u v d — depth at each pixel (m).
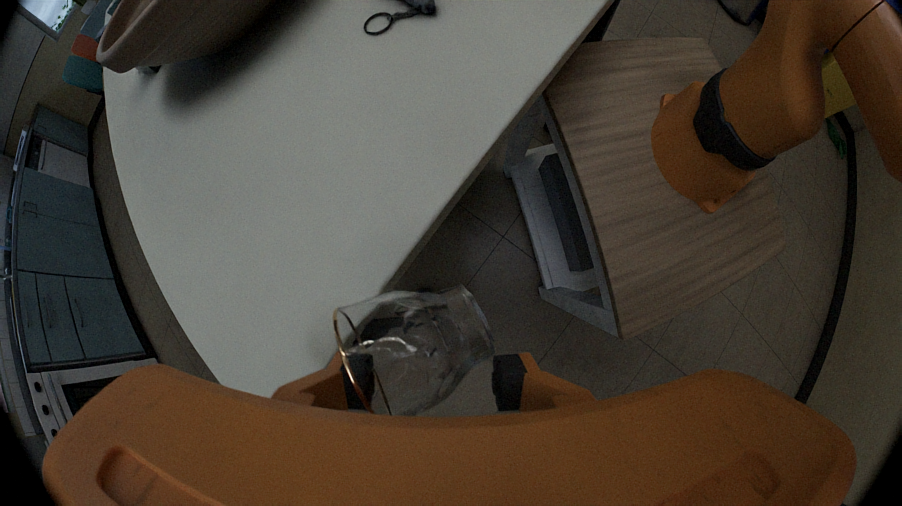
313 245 0.187
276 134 0.203
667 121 0.327
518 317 0.885
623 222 0.345
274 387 0.174
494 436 0.056
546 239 0.767
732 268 0.321
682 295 0.324
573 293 0.578
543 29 0.199
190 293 0.191
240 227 0.194
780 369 0.725
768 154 0.194
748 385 0.051
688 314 0.833
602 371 0.835
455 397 0.860
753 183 0.334
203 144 0.211
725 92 0.209
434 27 0.206
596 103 0.371
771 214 0.323
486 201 0.945
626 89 0.371
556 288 0.724
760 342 0.769
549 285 0.761
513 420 0.062
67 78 0.262
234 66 0.222
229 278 0.189
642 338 0.839
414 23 0.208
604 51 0.383
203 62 0.231
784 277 0.794
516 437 0.055
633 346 0.838
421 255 0.935
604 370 0.835
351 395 0.094
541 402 0.090
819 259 0.769
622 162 0.357
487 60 0.198
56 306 0.418
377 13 0.210
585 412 0.062
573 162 0.363
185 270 0.194
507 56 0.197
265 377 0.176
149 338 0.974
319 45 0.214
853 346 0.417
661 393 0.063
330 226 0.188
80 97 1.024
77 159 1.025
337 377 0.091
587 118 0.369
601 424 0.056
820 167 0.830
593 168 0.358
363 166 0.192
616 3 0.381
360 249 0.184
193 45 0.169
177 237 0.200
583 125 0.368
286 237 0.190
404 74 0.201
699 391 0.059
